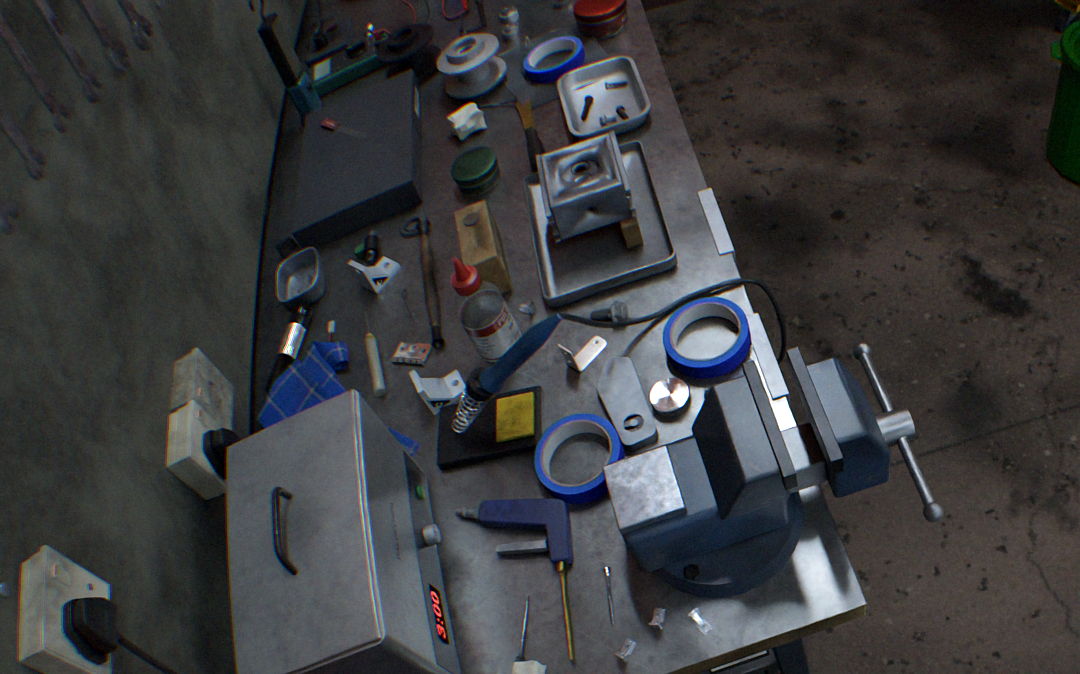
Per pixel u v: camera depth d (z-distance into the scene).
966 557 1.903
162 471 0.671
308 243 1.026
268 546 0.677
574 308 1.019
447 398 0.947
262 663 0.636
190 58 0.781
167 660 0.608
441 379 0.959
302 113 1.112
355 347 0.983
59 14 0.453
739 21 2.568
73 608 0.438
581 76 1.164
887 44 2.547
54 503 0.478
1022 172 2.349
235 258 0.917
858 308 2.129
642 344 1.004
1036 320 2.150
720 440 0.797
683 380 0.988
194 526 0.717
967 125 2.411
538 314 1.013
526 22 1.250
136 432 0.631
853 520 1.917
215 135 0.868
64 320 0.515
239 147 0.950
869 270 2.176
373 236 1.031
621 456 0.931
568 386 0.977
